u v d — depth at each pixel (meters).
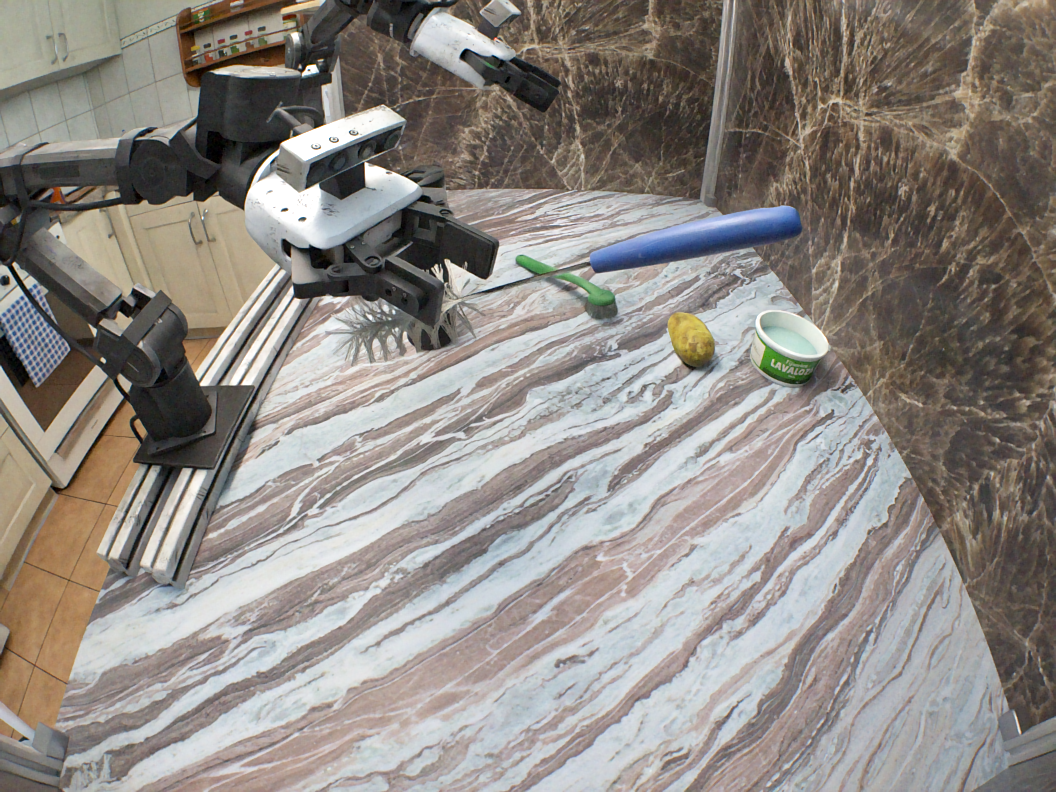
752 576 0.421
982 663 0.297
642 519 0.478
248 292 1.797
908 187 0.462
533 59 0.967
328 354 0.679
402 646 0.378
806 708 0.314
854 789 0.247
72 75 1.307
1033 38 0.186
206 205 1.513
